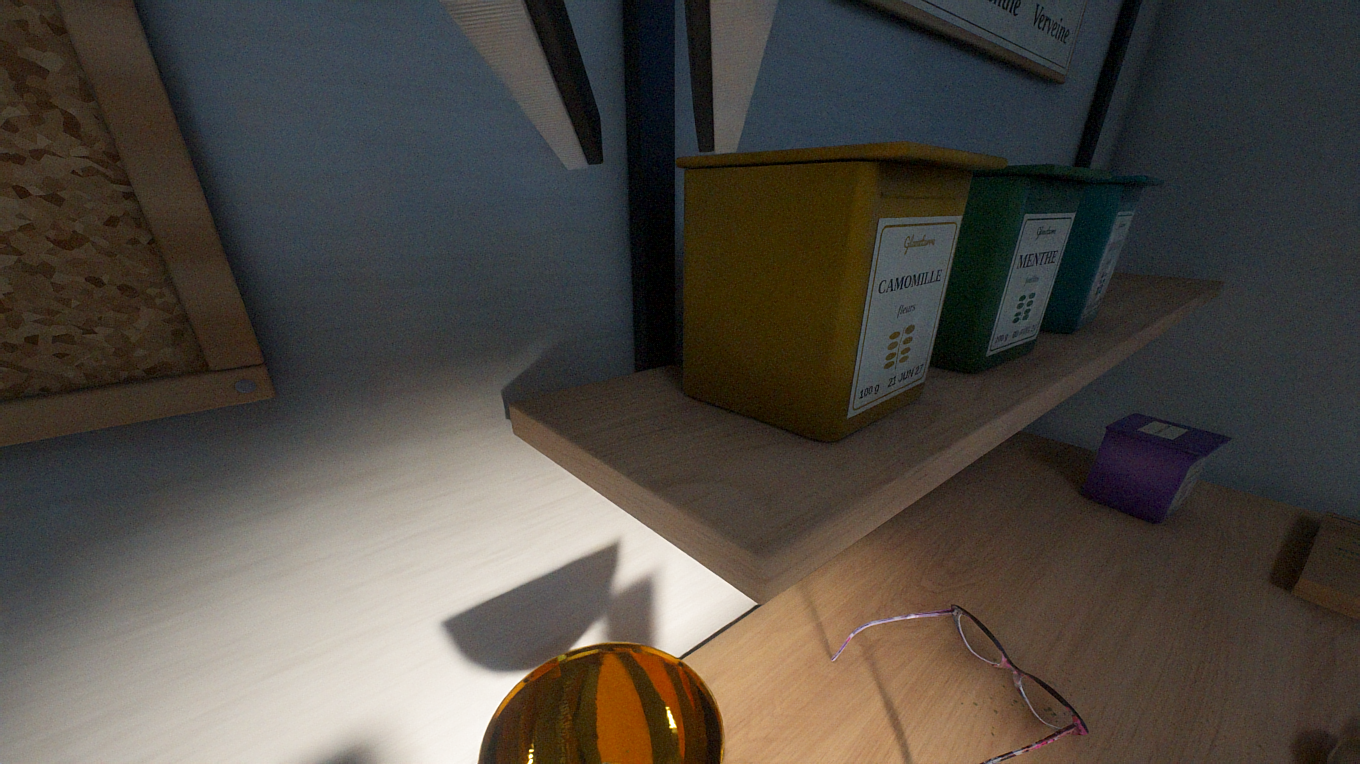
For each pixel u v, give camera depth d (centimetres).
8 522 18.0
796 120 35.3
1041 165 25.8
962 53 45.2
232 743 25.4
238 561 22.9
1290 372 73.3
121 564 20.4
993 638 46.9
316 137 19.8
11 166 14.7
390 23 20.0
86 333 16.7
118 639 21.1
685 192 23.4
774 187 20.1
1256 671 47.5
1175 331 80.9
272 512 23.1
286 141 19.3
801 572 16.9
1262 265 72.3
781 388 22.8
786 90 33.9
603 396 27.7
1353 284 67.1
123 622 21.0
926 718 43.0
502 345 27.3
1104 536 66.7
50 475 18.3
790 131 35.3
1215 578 59.3
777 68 32.8
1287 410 74.5
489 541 31.0
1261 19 66.4
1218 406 79.8
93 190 15.8
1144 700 44.7
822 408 21.7
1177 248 78.1
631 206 28.9
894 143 16.6
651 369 32.2
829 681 46.3
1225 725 42.6
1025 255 29.6
